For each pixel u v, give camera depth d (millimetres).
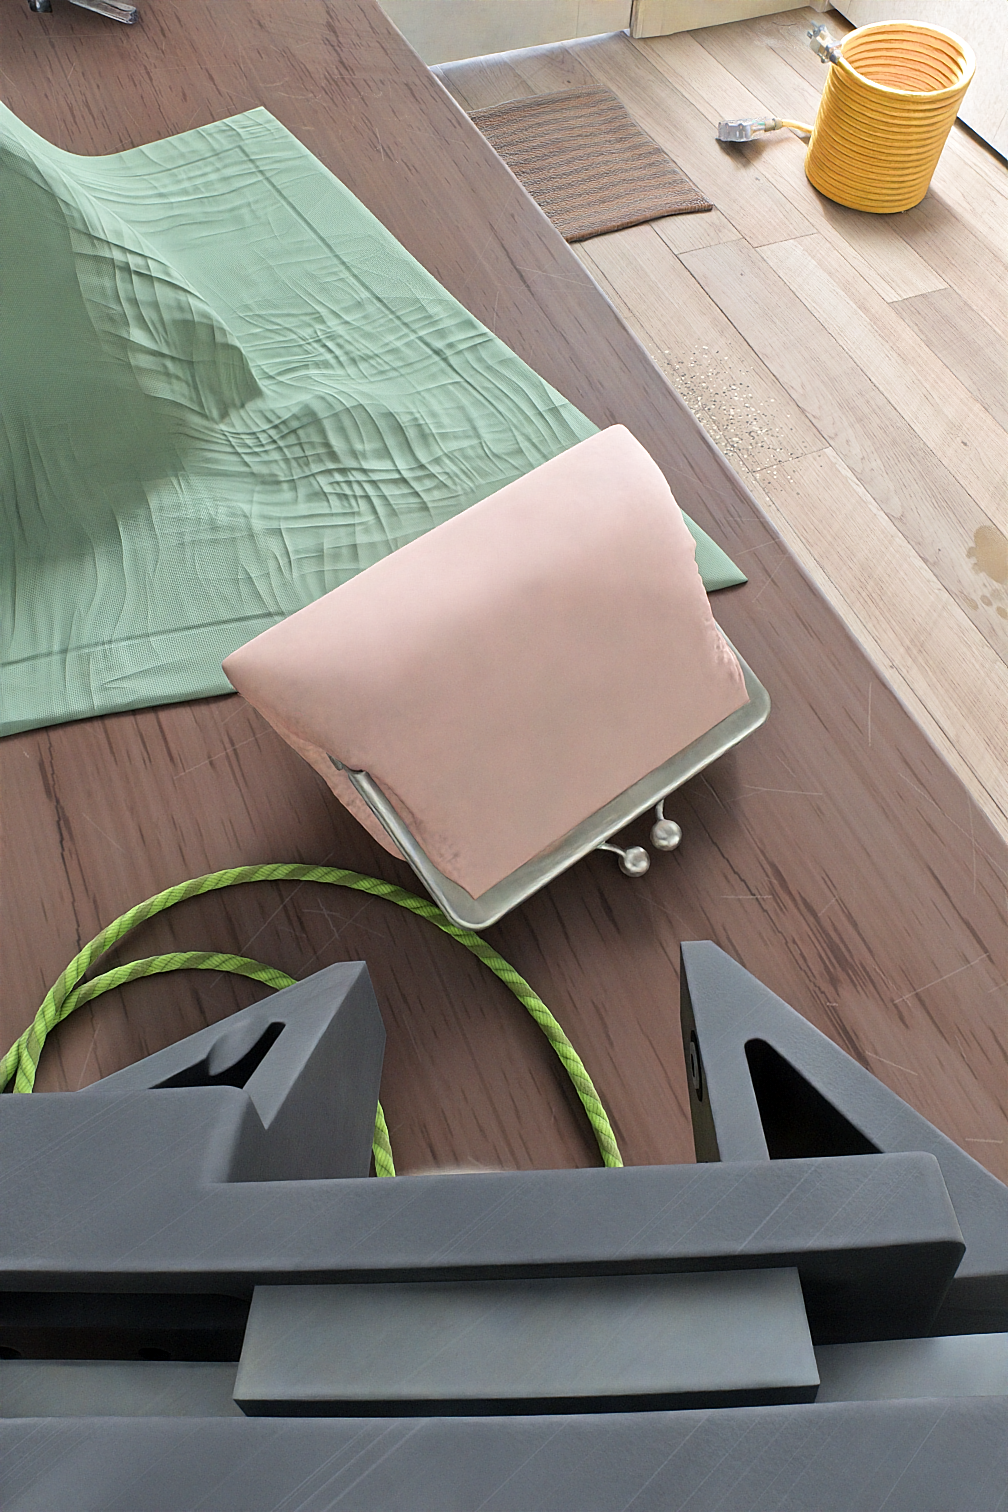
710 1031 112
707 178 1571
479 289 283
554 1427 58
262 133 318
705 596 197
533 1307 67
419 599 177
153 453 243
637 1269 67
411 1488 56
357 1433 59
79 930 191
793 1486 54
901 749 215
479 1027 184
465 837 179
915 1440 55
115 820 202
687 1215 69
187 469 245
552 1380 63
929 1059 184
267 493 244
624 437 205
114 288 223
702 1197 70
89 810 203
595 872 199
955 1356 66
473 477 249
